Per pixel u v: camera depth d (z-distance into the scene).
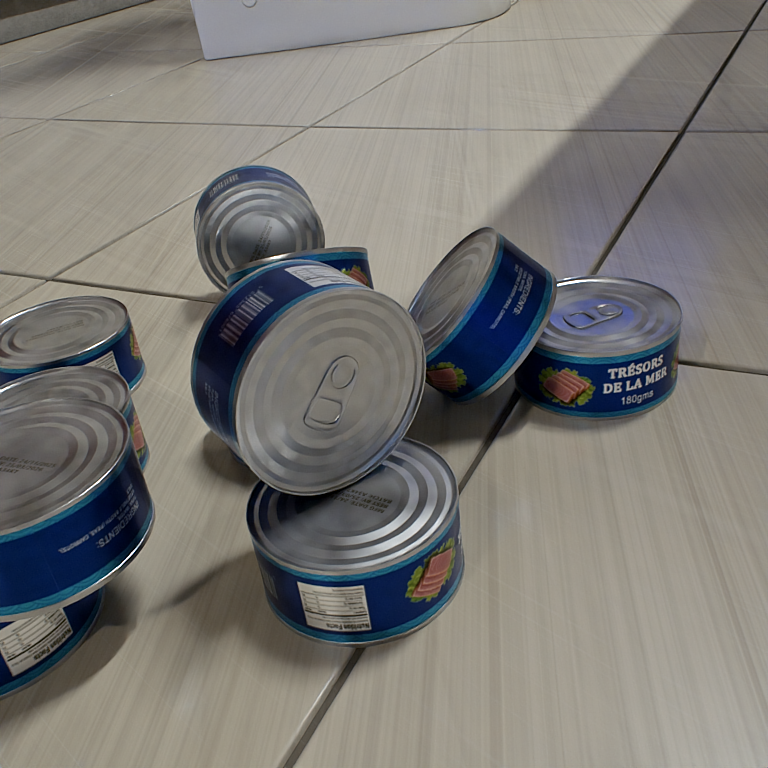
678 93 0.892
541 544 0.359
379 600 0.313
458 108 0.954
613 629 0.317
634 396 0.422
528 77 1.031
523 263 0.418
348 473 0.346
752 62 0.955
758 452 0.393
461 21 1.351
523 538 0.363
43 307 0.533
